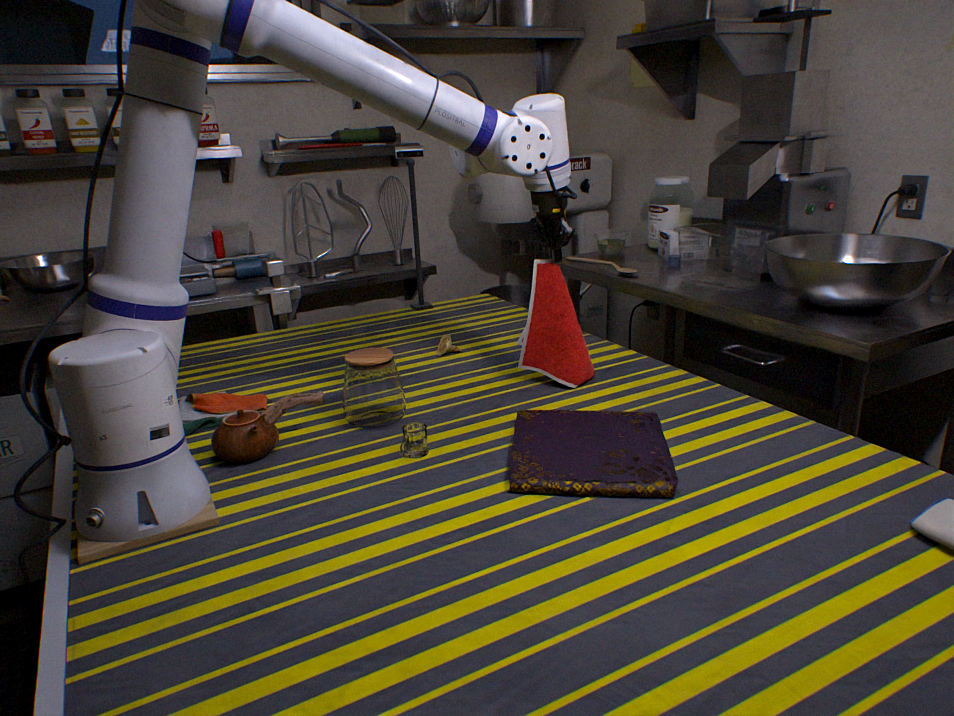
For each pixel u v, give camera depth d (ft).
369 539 3.487
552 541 3.396
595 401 5.003
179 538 3.583
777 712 2.398
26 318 6.634
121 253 3.803
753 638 2.728
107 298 3.797
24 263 7.940
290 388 5.540
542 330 5.208
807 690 2.481
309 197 9.110
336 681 2.617
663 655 2.663
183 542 3.546
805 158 6.256
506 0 9.405
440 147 10.254
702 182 8.490
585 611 2.913
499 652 2.715
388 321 7.256
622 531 3.449
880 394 7.032
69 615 3.058
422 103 3.692
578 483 3.771
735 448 4.224
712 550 3.271
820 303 5.523
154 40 3.549
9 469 6.733
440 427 4.707
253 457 4.289
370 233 10.103
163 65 3.584
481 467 4.143
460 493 3.869
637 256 8.075
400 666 2.671
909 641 2.683
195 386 5.686
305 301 9.920
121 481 3.458
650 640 2.740
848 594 2.946
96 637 2.916
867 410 7.191
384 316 7.449
